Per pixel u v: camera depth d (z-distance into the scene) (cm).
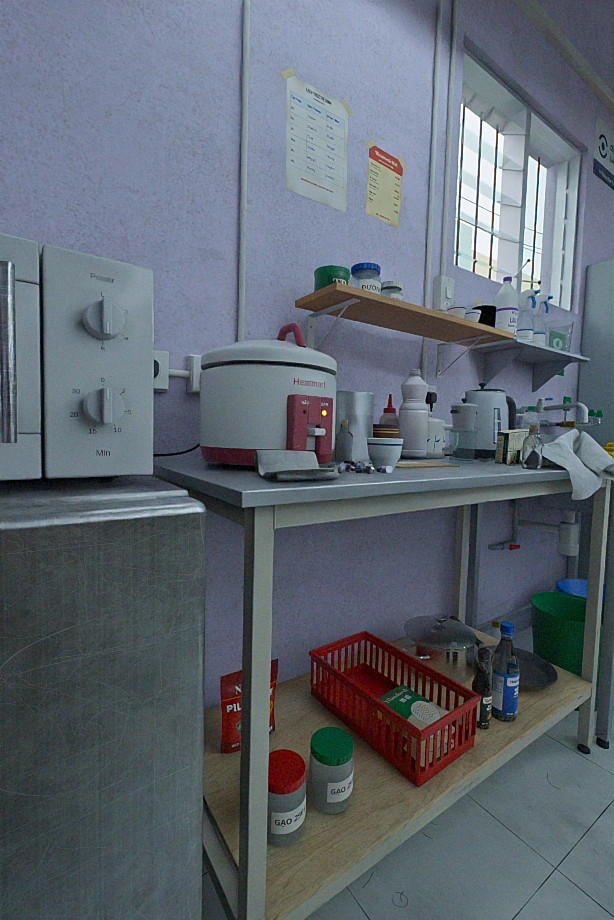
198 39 96.1
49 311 43.1
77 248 85.2
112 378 46.9
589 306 209.4
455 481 71.6
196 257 99.1
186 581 42.6
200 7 95.8
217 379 73.0
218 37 98.6
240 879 58.7
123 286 46.9
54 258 43.0
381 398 136.4
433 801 80.0
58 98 81.7
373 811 77.2
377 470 77.4
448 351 154.2
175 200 95.5
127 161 89.4
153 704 41.5
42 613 35.6
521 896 83.5
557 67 183.7
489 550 178.3
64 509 37.4
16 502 39.3
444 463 106.7
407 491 64.9
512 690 101.4
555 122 187.9
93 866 39.3
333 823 74.6
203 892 82.7
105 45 85.6
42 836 36.7
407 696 97.8
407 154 135.8
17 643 34.7
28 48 78.6
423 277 143.9
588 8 195.5
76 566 36.8
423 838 95.0
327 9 115.1
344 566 132.1
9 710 34.7
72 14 82.1
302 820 71.8
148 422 49.4
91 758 38.6
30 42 78.7
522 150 179.2
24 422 42.5
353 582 134.8
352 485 58.4
